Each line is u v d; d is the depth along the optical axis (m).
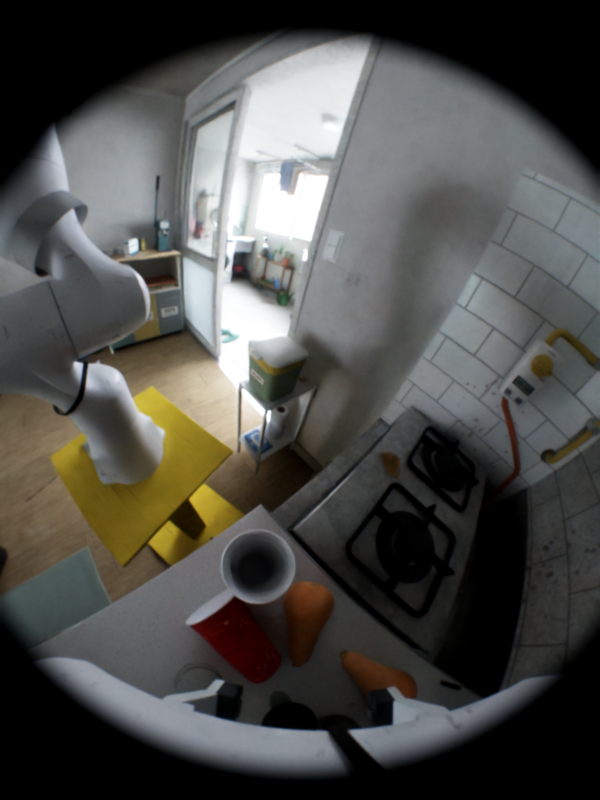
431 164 0.351
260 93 0.707
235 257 3.563
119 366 1.528
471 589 0.389
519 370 0.365
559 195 0.189
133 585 0.644
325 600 0.203
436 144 0.309
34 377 0.137
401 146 0.366
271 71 0.382
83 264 0.147
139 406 0.490
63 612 0.410
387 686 0.134
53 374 0.158
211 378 1.722
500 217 0.318
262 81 0.456
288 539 0.303
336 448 1.137
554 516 0.317
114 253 1.310
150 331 1.775
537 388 0.344
